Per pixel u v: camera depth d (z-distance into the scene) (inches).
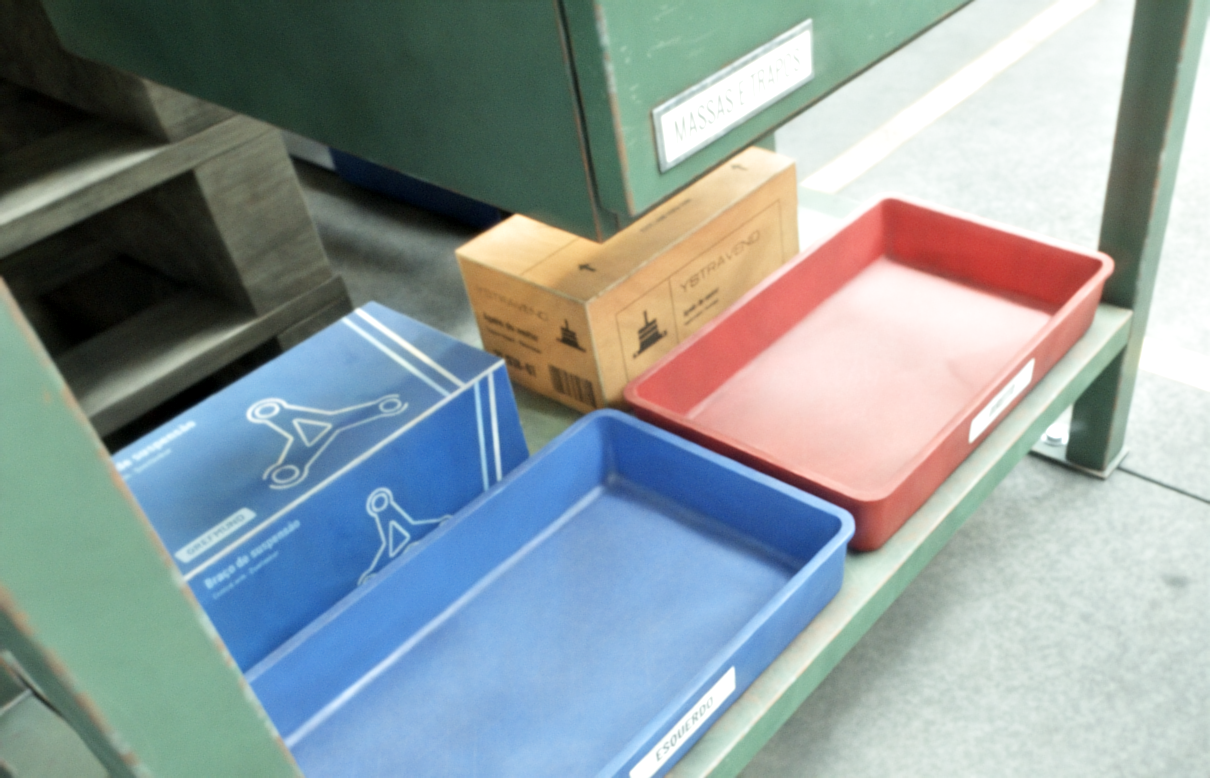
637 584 29.02
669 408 32.70
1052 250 35.32
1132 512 40.20
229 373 44.77
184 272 40.66
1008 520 40.19
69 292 49.54
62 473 11.16
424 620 28.09
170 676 13.09
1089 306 34.55
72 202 33.25
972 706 34.77
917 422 32.92
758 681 26.89
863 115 61.87
